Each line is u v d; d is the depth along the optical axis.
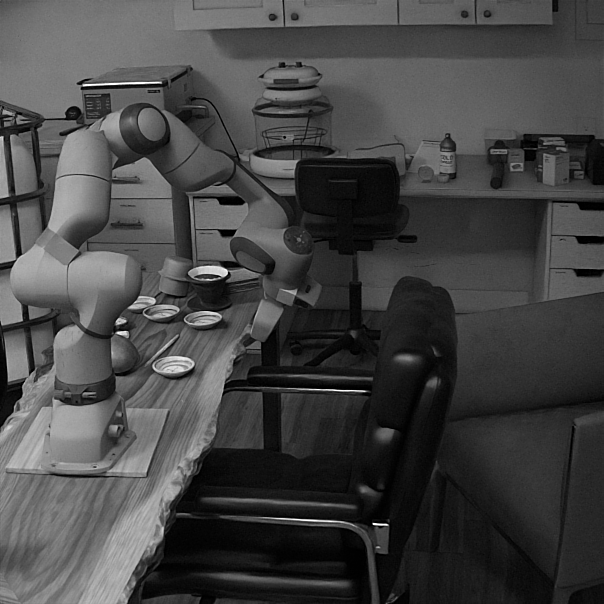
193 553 2.213
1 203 3.362
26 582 1.688
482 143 4.435
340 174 3.750
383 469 2.011
